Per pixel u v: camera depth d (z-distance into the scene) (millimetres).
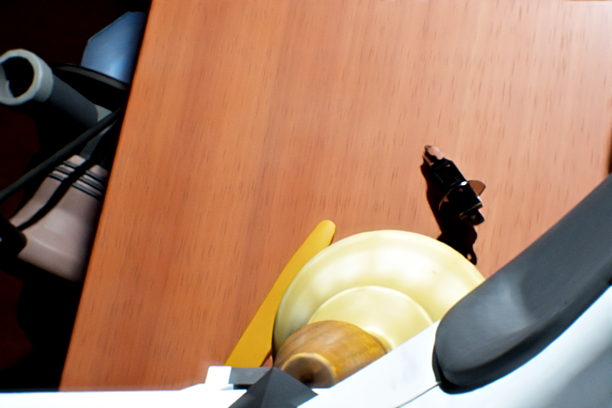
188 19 592
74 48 1869
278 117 563
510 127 538
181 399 212
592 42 545
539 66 546
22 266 796
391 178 541
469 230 526
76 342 544
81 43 1869
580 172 525
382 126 551
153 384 530
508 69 548
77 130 790
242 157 560
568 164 527
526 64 547
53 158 761
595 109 533
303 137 557
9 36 1901
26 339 1715
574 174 525
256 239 544
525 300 105
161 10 597
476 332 100
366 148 549
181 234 553
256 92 570
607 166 523
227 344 530
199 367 529
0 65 727
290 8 582
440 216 531
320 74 567
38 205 810
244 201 552
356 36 570
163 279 547
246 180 555
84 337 545
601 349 87
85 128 795
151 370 533
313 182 548
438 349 103
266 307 528
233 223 549
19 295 1741
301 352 243
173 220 556
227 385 251
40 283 807
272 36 579
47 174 807
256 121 565
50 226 803
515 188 528
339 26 574
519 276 109
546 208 522
